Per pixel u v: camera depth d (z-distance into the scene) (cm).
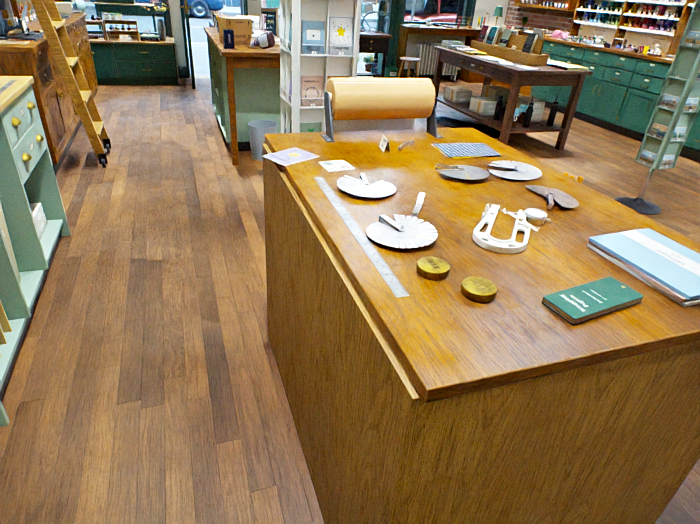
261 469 158.2
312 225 117.2
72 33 476.3
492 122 501.7
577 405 86.6
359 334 90.5
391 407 78.8
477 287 88.5
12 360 189.9
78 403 177.1
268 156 149.8
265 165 170.6
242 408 179.9
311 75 236.4
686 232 344.5
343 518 119.6
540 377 78.1
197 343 209.6
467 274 95.8
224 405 180.6
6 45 319.0
